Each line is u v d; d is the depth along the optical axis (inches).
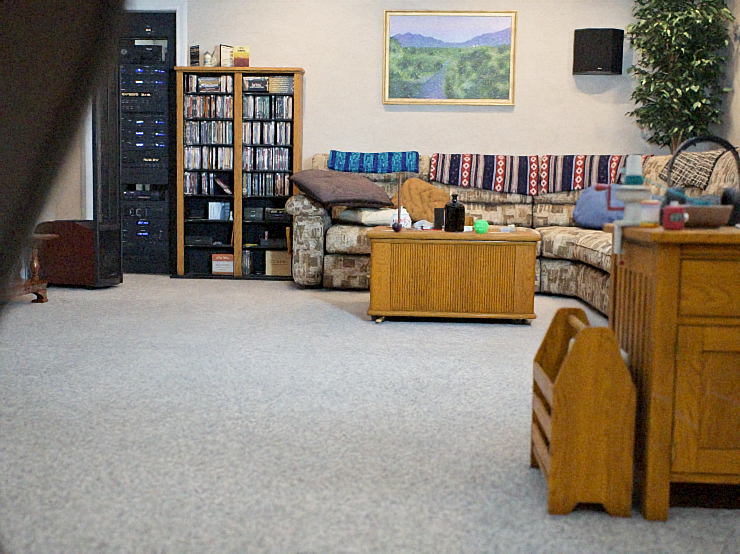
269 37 275.53
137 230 286.52
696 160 220.36
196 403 112.68
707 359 72.80
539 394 87.38
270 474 84.80
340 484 82.22
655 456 73.56
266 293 236.56
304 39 275.00
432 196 256.15
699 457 73.33
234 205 272.58
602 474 74.62
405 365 140.01
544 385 79.64
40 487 80.03
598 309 201.50
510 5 270.69
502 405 114.31
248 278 271.80
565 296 241.15
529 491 81.13
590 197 245.70
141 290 238.78
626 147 272.65
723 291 72.00
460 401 116.15
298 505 76.51
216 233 280.63
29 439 95.28
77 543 67.52
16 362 137.28
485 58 271.62
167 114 282.59
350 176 252.10
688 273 72.02
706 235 70.93
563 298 236.30
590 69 265.51
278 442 95.70
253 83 269.27
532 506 77.22
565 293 234.99
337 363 140.74
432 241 182.62
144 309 200.79
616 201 238.72
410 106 275.09
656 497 73.87
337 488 81.09
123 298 220.52
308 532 70.46
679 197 85.75
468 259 183.24
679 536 70.90
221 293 234.84
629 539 70.11
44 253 238.41
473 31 271.08
